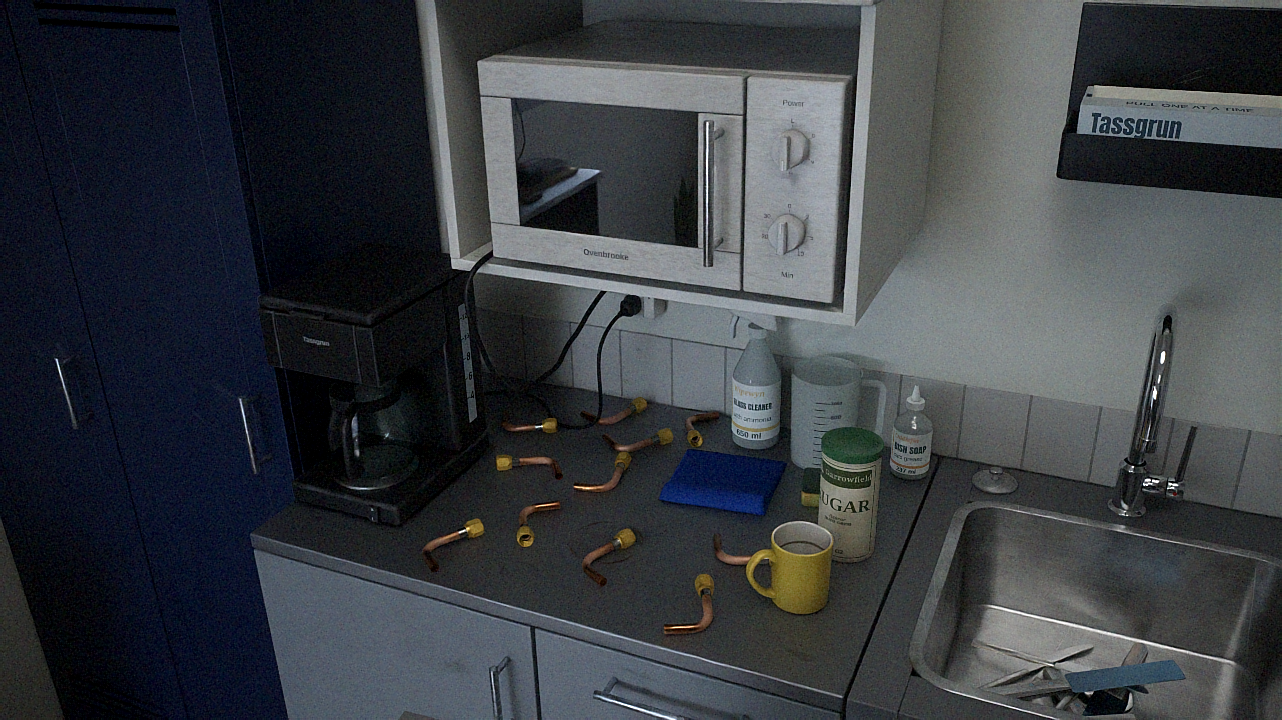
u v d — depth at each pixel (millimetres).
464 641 1517
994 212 1603
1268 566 1505
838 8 1531
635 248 1351
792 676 1317
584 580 1498
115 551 2048
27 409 1981
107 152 1634
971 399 1726
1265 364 1534
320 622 1633
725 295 1344
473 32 1427
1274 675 1458
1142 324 1581
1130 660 1555
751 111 1220
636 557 1544
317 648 1661
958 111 1567
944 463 1762
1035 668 1561
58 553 2131
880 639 1375
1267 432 1570
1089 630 1642
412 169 1914
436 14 1348
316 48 1646
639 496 1690
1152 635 1610
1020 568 1659
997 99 1539
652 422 1907
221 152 1541
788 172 1231
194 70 1501
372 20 1753
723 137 1246
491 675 1458
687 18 1625
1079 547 1610
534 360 2051
